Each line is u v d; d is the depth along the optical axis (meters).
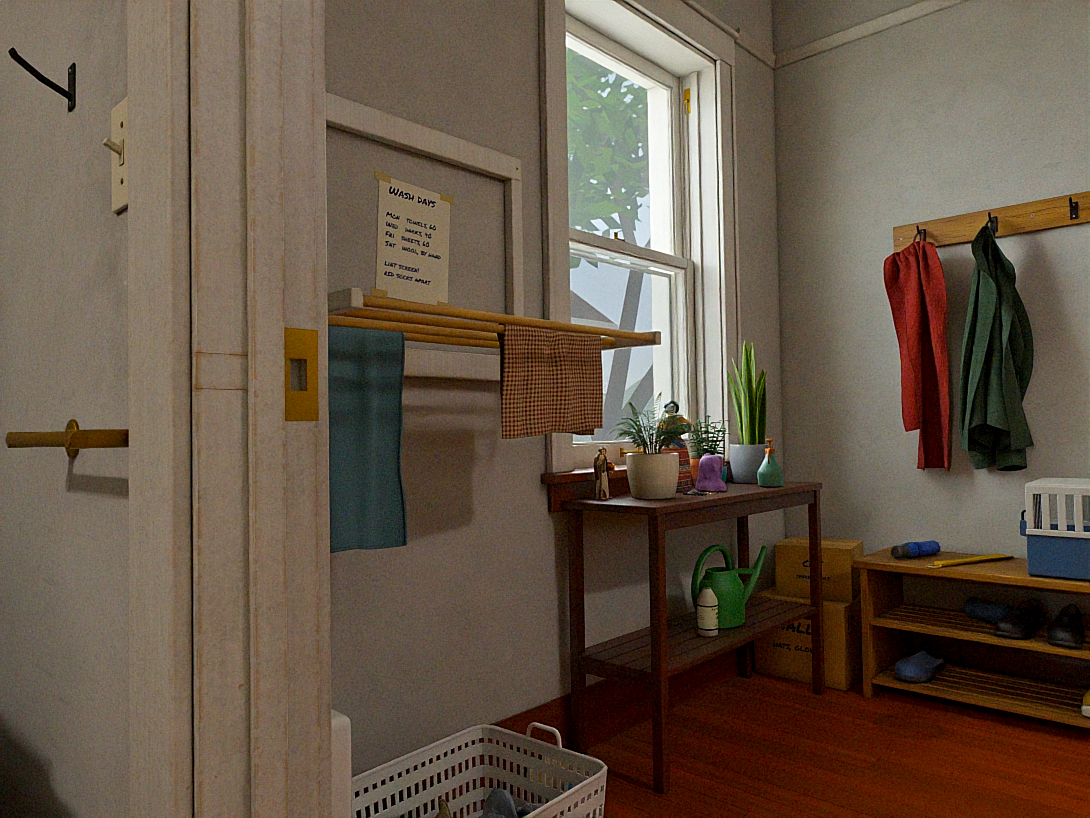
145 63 0.724
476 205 1.979
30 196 1.075
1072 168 2.508
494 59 2.041
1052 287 2.544
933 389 2.771
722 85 2.880
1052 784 1.943
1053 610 2.536
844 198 3.022
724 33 2.894
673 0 2.644
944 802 1.860
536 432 1.544
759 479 2.492
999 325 2.527
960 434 2.675
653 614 1.946
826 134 3.073
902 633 2.814
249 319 0.719
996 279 2.565
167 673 0.677
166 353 0.684
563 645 2.171
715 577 2.385
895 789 1.931
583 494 2.227
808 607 2.621
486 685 1.955
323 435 0.788
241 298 0.720
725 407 2.845
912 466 2.841
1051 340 2.545
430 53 1.883
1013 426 2.474
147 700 0.709
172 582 0.677
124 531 0.810
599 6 2.465
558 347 1.603
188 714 0.682
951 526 2.749
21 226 1.107
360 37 1.736
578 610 2.123
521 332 1.528
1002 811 1.813
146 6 0.723
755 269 3.065
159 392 0.694
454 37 1.941
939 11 2.788
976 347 2.556
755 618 2.483
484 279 1.992
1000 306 2.549
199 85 0.697
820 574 2.627
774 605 2.659
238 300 0.718
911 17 2.844
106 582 0.848
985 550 2.674
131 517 0.741
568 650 2.186
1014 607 2.613
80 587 0.910
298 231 0.765
